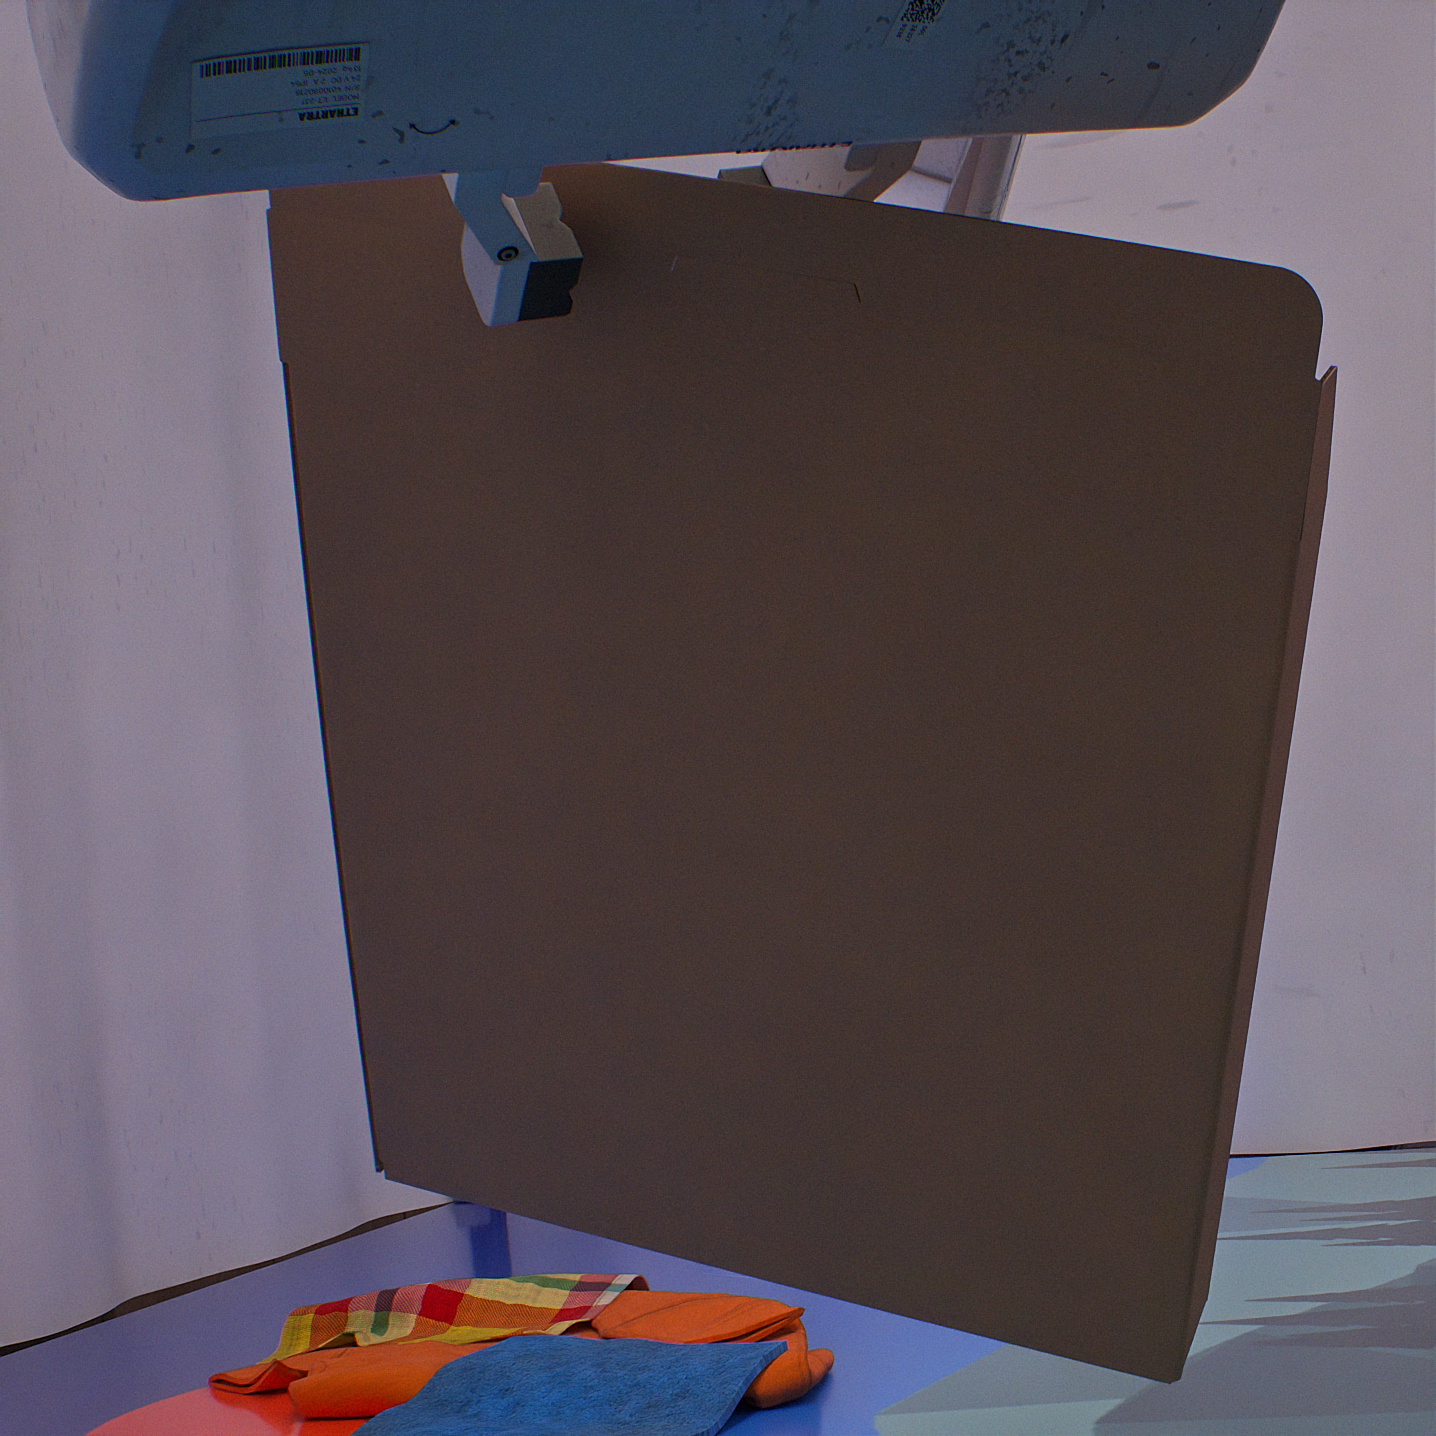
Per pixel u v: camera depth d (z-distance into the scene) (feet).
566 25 0.974
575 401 1.276
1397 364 4.588
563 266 1.167
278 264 1.278
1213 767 1.299
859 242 1.182
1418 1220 3.786
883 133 1.142
